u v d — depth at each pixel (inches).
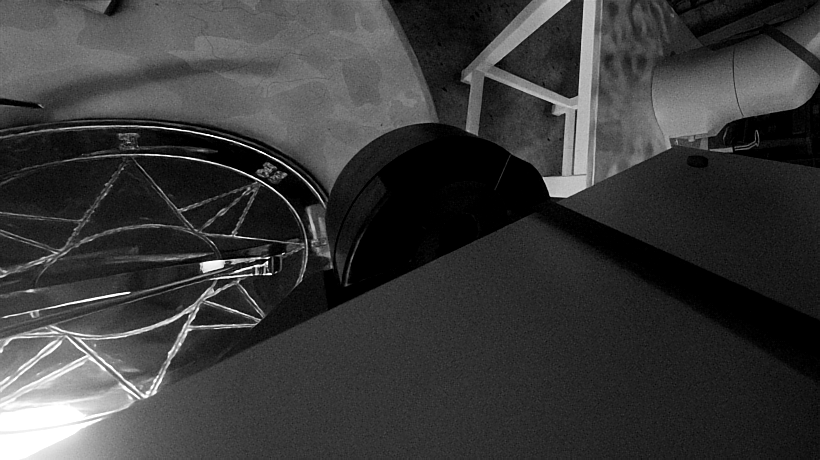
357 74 7.90
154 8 5.56
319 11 7.38
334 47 7.56
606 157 14.35
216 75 6.08
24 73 4.63
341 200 2.39
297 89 6.99
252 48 6.48
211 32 6.06
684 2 87.61
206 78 5.98
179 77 5.73
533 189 3.12
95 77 5.07
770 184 2.34
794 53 12.88
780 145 115.67
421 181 2.56
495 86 41.11
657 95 18.10
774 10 65.14
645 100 17.70
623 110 15.76
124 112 5.26
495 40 27.06
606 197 2.08
